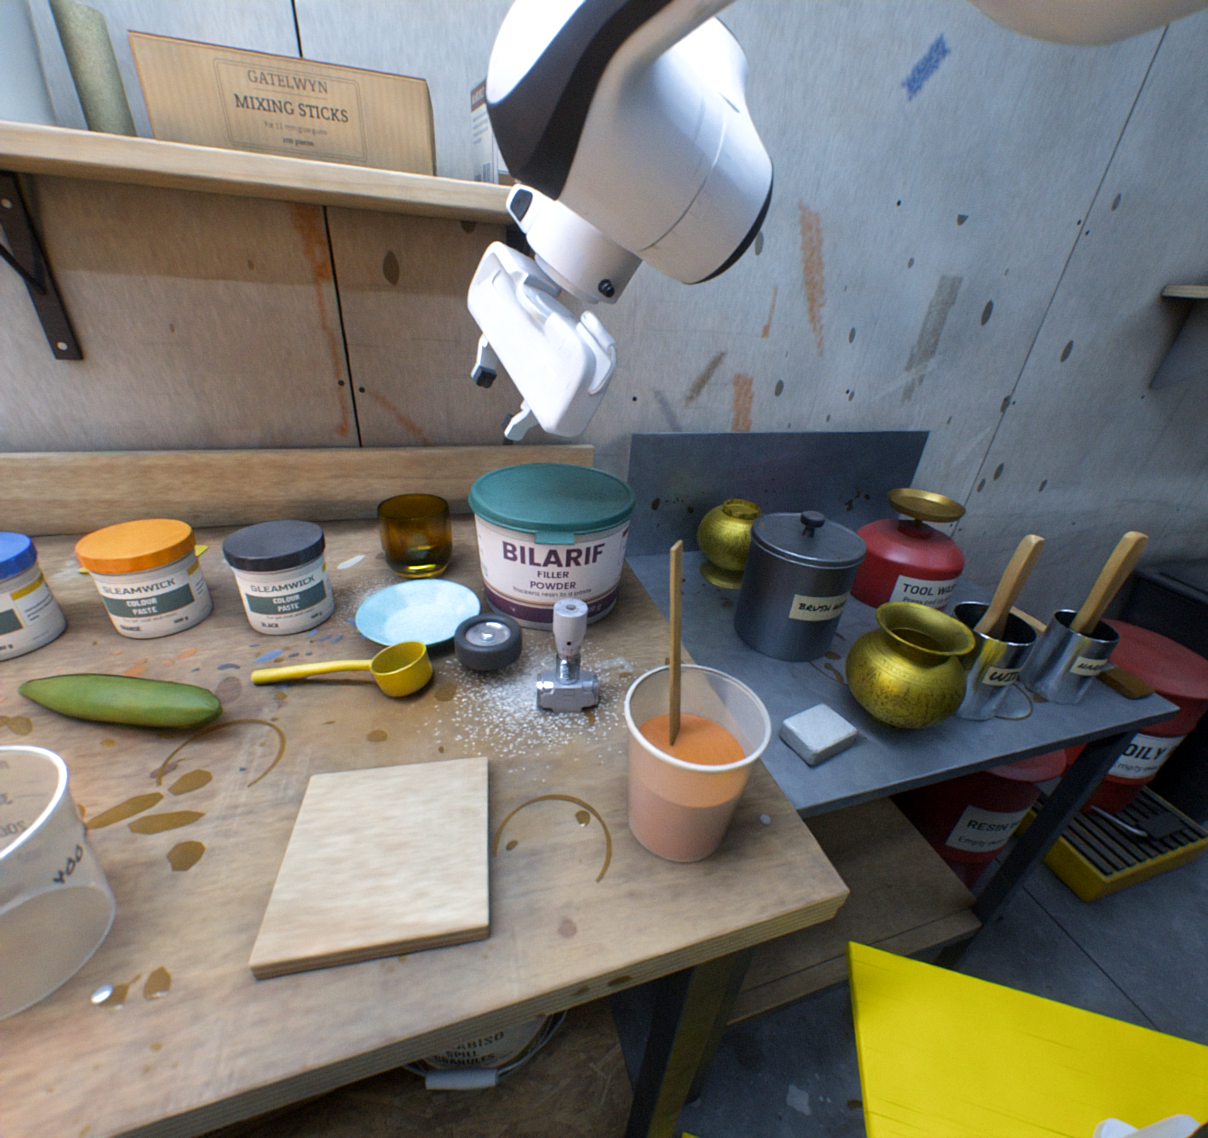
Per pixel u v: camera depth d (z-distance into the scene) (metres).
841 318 0.898
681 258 0.347
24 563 0.464
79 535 0.666
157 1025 0.264
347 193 0.465
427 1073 0.754
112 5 0.509
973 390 1.060
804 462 0.963
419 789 0.374
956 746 0.608
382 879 0.319
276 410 0.711
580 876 0.345
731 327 0.847
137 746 0.404
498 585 0.558
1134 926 1.251
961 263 0.917
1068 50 0.801
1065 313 1.036
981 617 0.673
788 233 0.804
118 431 0.669
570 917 0.323
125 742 0.406
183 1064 0.252
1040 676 0.693
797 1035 1.019
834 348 0.921
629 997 1.051
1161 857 1.305
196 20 0.530
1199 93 0.899
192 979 0.281
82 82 0.469
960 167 0.836
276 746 0.414
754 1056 0.986
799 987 0.841
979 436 1.125
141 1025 0.263
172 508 0.685
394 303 0.694
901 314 0.929
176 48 0.433
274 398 0.704
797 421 0.969
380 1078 0.758
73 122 0.537
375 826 0.347
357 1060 0.264
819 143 0.757
